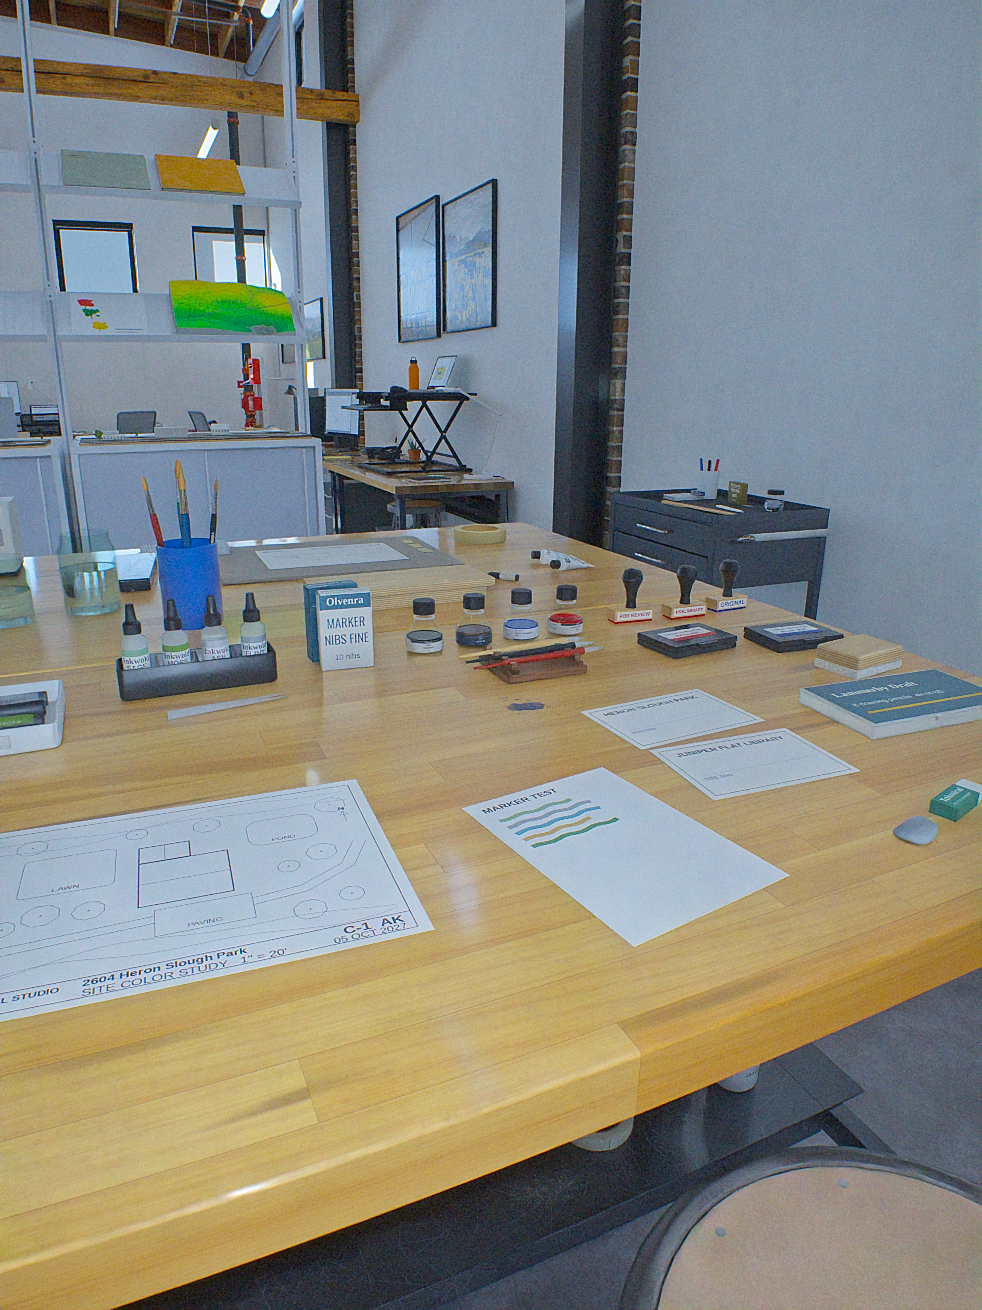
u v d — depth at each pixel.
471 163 4.878
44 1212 0.317
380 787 0.678
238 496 2.880
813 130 2.584
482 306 4.943
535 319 4.416
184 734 0.775
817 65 2.527
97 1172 0.336
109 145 9.426
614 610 1.145
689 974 0.463
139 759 0.722
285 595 1.288
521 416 4.707
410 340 6.092
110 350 10.081
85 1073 0.387
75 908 0.512
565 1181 1.007
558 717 0.825
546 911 0.519
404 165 5.872
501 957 0.476
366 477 4.996
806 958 0.475
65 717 0.811
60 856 0.569
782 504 2.741
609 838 0.603
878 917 0.512
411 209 5.758
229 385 10.783
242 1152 0.348
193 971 0.459
